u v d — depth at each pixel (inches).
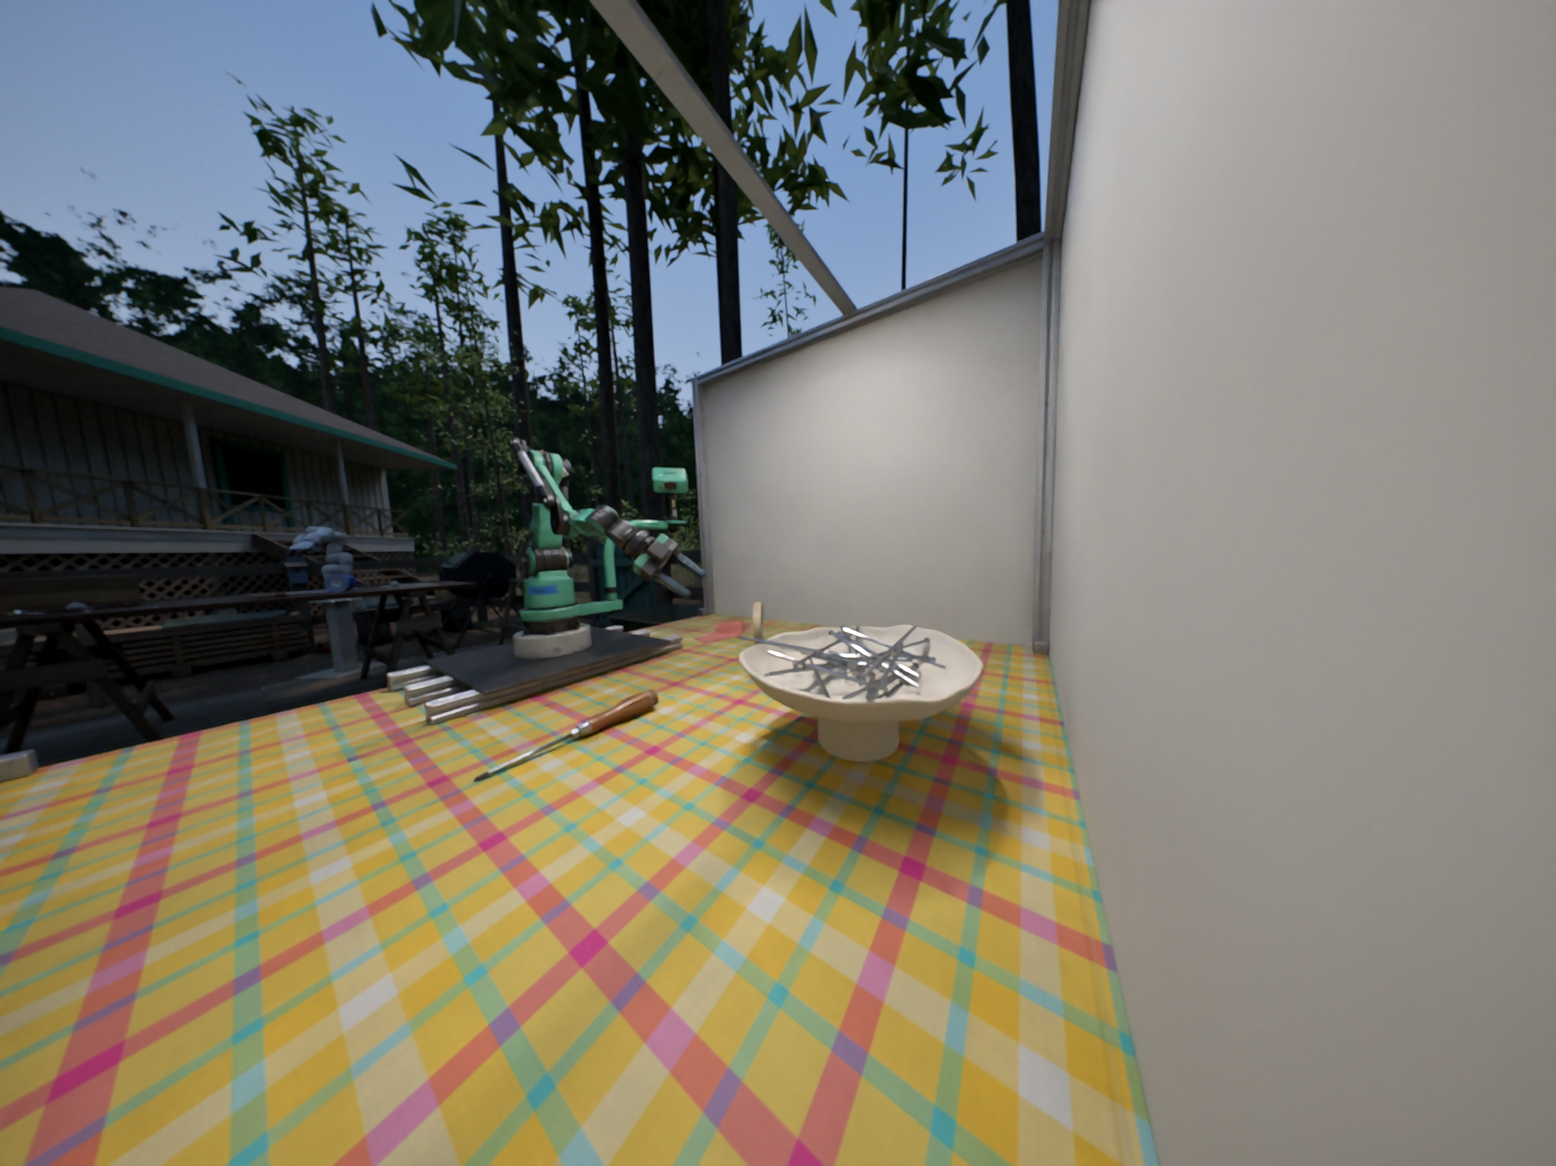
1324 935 2.68
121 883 11.10
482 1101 6.42
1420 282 2.13
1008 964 8.25
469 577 155.44
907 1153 5.73
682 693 24.54
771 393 45.58
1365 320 2.48
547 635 29.23
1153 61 7.10
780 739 18.25
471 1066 6.87
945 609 36.57
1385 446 2.32
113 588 79.14
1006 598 33.54
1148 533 6.71
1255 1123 3.38
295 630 146.28
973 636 35.38
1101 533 10.82
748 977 8.15
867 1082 6.50
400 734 20.01
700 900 9.98
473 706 22.42
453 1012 7.69
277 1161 5.84
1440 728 1.97
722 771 15.76
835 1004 7.62
